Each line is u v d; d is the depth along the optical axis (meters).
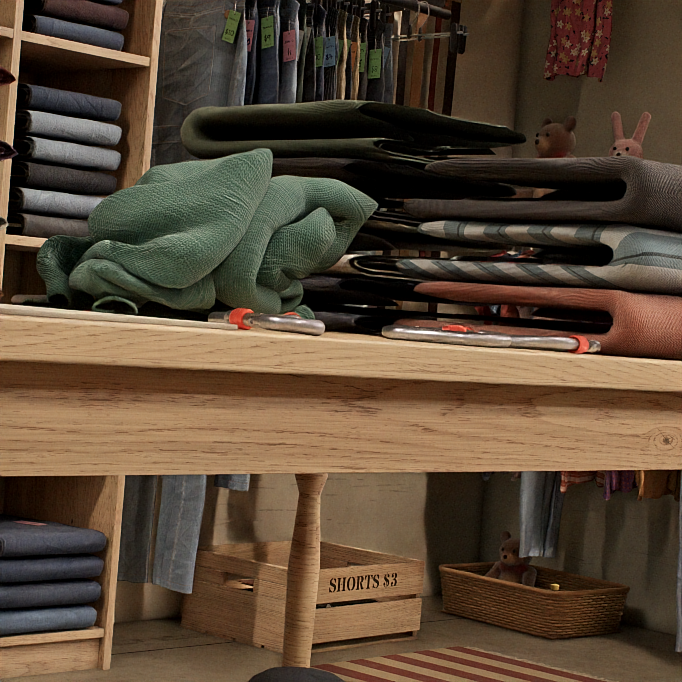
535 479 4.703
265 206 1.605
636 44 4.949
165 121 3.948
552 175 1.690
